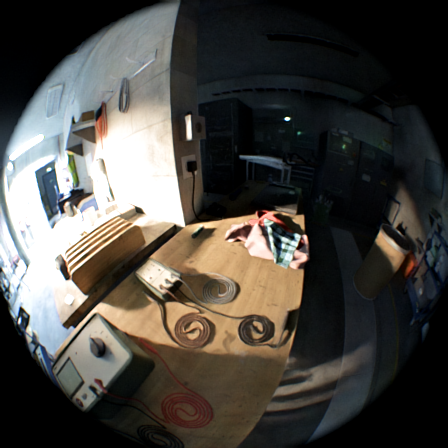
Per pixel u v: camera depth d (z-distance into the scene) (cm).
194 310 27.4
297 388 40.7
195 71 33.1
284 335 21.2
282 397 37.6
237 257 41.1
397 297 60.0
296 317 24.1
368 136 145.2
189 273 36.4
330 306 89.6
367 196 154.6
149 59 22.1
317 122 196.7
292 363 58.6
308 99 177.0
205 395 12.0
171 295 29.6
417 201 64.7
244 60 133.4
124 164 56.9
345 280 107.7
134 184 60.1
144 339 20.3
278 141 259.0
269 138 261.5
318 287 109.2
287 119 211.9
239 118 201.8
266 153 285.1
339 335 64.7
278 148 267.1
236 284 33.2
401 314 40.1
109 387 5.5
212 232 52.2
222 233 51.5
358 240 158.3
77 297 24.0
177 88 31.3
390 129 93.9
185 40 19.2
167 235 55.2
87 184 109.8
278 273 35.1
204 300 29.6
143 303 27.7
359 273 95.8
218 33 58.9
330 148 157.6
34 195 135.8
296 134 219.4
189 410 8.8
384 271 63.5
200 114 215.6
